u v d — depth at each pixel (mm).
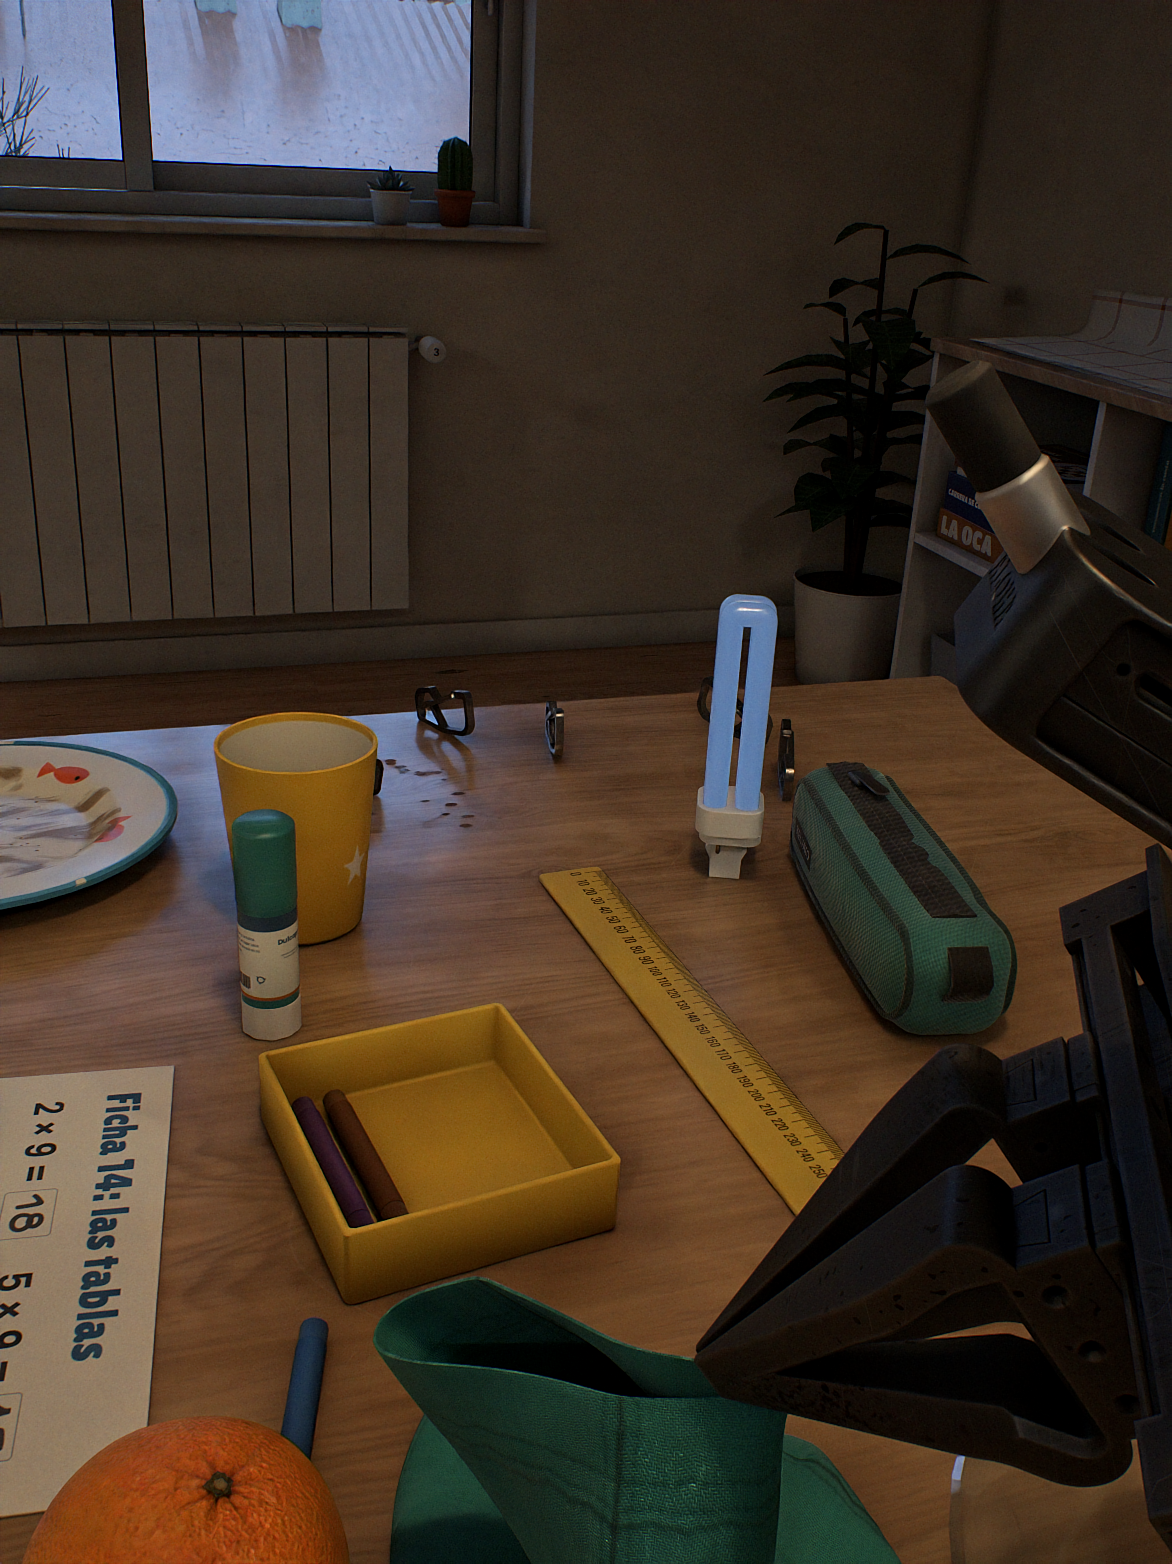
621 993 673
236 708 2986
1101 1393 237
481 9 2952
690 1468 288
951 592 2903
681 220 3116
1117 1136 245
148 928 705
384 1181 528
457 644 3329
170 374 2819
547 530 3299
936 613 2912
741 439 3353
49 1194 530
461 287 3034
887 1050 641
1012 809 879
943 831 847
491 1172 550
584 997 668
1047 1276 230
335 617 3230
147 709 2958
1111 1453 242
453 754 914
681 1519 288
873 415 3148
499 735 946
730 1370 281
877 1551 395
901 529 3571
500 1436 323
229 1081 598
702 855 804
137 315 2870
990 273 3233
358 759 668
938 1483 436
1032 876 800
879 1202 271
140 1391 452
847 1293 250
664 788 883
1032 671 195
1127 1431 239
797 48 3049
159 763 880
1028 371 2428
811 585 3224
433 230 2940
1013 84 3101
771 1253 287
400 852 790
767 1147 571
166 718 2920
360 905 711
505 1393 318
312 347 2878
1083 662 192
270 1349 471
